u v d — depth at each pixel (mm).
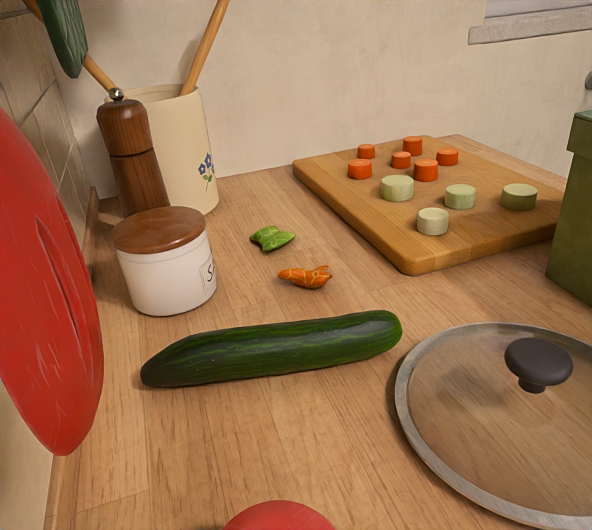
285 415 326
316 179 644
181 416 332
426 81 770
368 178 632
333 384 347
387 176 579
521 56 801
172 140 549
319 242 533
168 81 652
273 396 341
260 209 623
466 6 730
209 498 277
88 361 121
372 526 256
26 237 95
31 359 98
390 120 784
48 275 100
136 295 427
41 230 101
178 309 429
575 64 842
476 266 466
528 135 886
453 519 256
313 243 532
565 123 899
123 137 451
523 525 250
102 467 301
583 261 395
